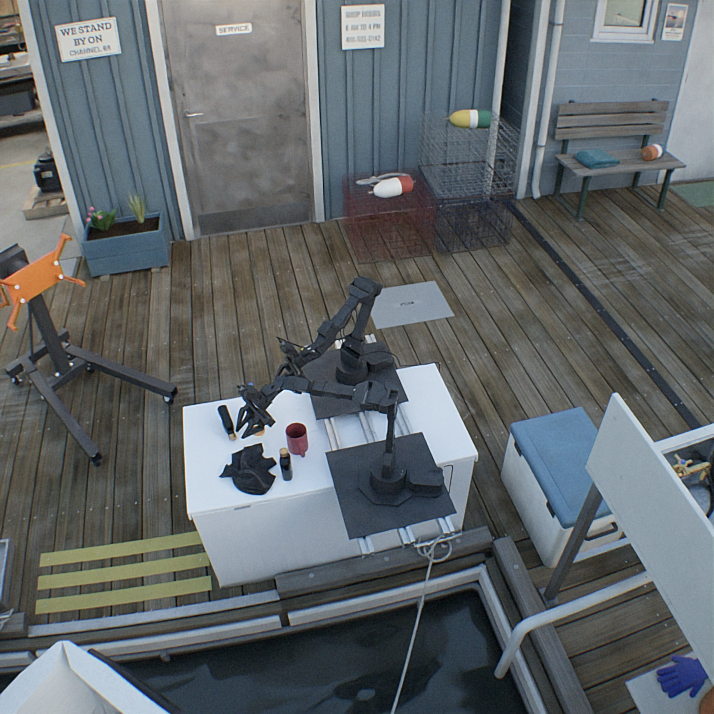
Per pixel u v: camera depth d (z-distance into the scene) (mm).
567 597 2376
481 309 3948
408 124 4541
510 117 5082
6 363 3425
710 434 1945
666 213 5077
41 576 2346
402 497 2042
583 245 4606
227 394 3302
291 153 4403
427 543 2466
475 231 4735
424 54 4239
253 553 2278
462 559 2538
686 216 5048
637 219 4968
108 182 4122
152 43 3643
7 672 2145
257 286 4110
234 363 3502
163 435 3049
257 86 4036
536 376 3457
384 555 2475
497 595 2434
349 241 4584
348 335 2257
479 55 4333
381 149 4606
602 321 3865
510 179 5288
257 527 2177
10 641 2091
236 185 4430
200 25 3679
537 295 4081
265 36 3844
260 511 2121
